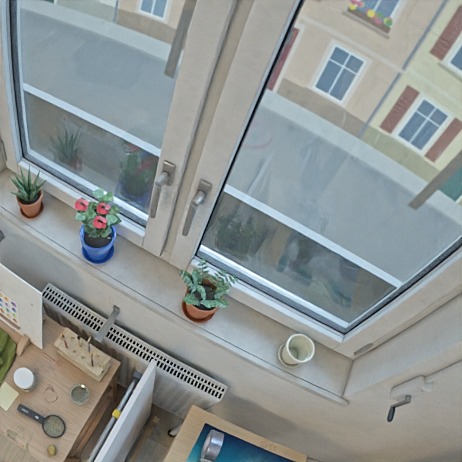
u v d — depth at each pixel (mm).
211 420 1359
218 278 1115
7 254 1509
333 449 1670
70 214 1247
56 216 1228
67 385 1258
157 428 1919
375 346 1134
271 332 1225
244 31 585
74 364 1295
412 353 913
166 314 1163
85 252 1187
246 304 1198
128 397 1138
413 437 1227
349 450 1600
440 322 860
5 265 1641
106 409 1899
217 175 854
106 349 1476
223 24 589
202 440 1307
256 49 602
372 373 1066
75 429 1182
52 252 1250
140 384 1103
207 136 788
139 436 1870
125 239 1258
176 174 904
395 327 987
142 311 1269
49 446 1104
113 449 1086
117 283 1170
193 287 1086
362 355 1202
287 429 1656
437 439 1173
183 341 1313
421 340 904
